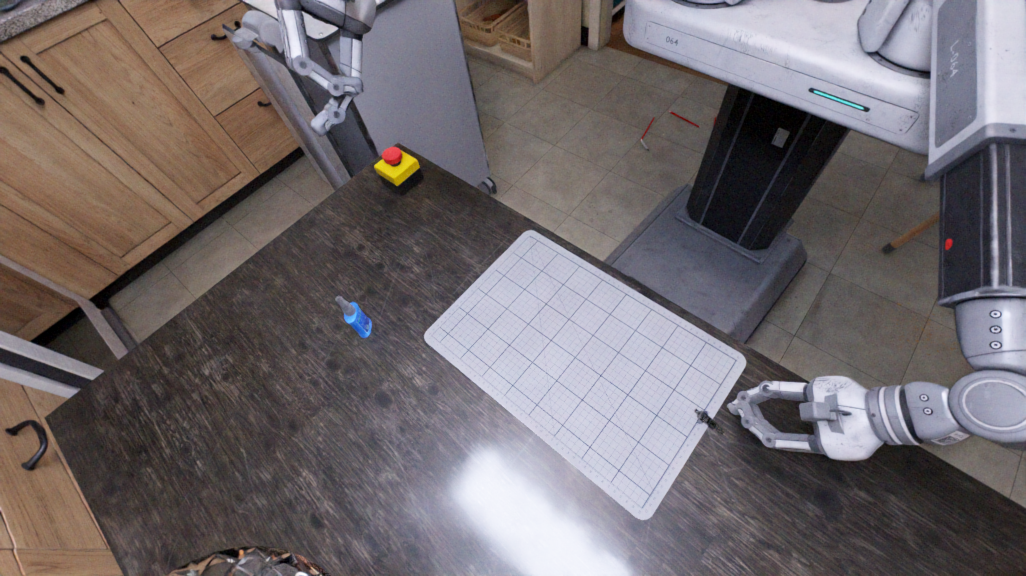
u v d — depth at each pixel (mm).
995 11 444
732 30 693
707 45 728
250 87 1750
